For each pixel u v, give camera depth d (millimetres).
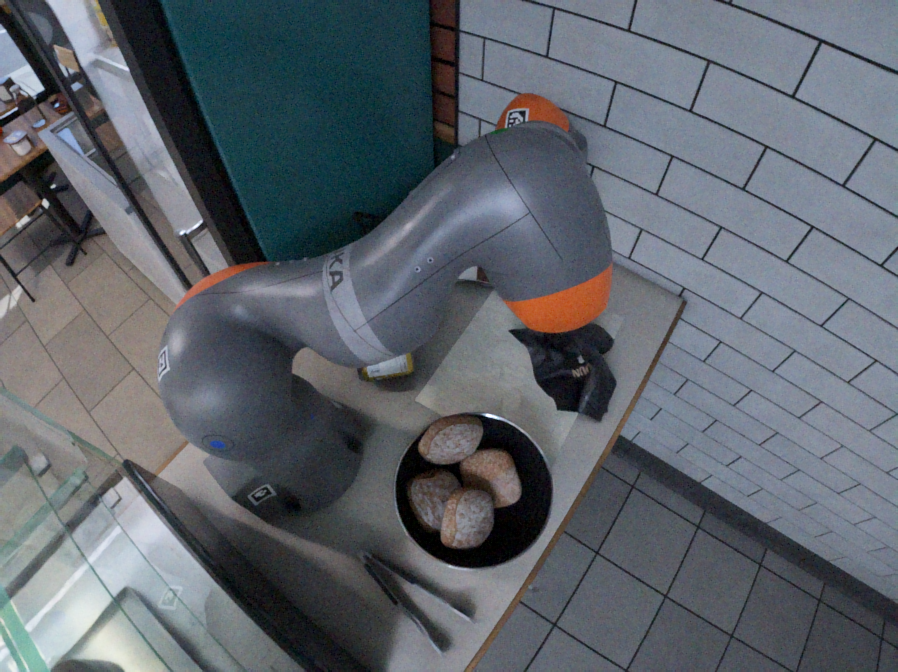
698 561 1559
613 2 710
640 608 1479
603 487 1730
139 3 461
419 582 749
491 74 976
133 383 1963
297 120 791
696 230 937
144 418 1869
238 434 513
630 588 1520
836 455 1077
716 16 624
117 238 2044
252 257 875
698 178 852
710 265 975
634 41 740
